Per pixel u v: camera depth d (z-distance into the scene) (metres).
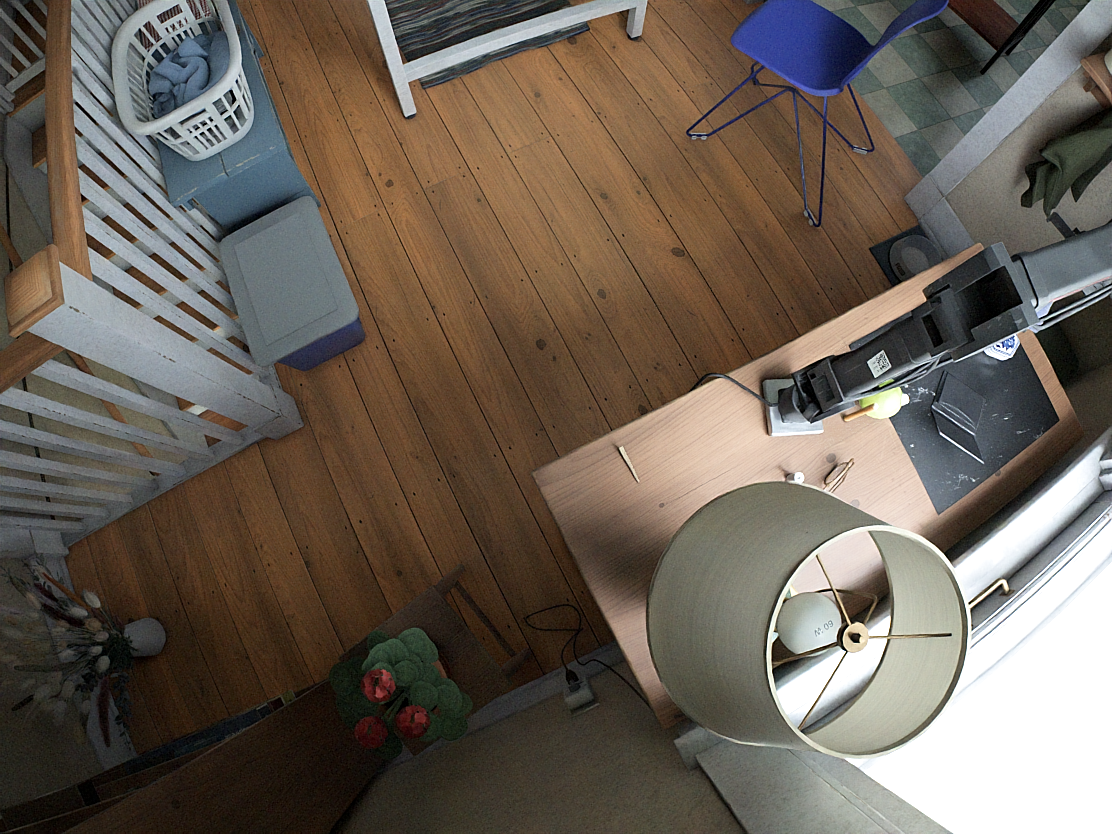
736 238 1.849
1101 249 0.445
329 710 1.267
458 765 1.185
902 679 0.476
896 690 0.473
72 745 1.282
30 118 2.126
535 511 1.670
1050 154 1.127
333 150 1.908
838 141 1.943
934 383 0.924
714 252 1.837
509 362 1.756
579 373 1.751
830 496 0.539
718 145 1.924
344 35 2.027
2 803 0.942
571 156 1.903
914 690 0.436
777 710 0.374
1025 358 0.937
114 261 2.572
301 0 2.078
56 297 0.704
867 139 1.945
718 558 0.487
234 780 0.808
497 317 1.784
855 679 0.734
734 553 0.472
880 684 0.522
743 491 0.577
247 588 1.612
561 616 1.612
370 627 1.598
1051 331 1.456
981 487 0.889
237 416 1.426
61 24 0.967
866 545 0.870
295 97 1.961
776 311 1.799
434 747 1.395
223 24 1.343
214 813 0.716
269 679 1.559
